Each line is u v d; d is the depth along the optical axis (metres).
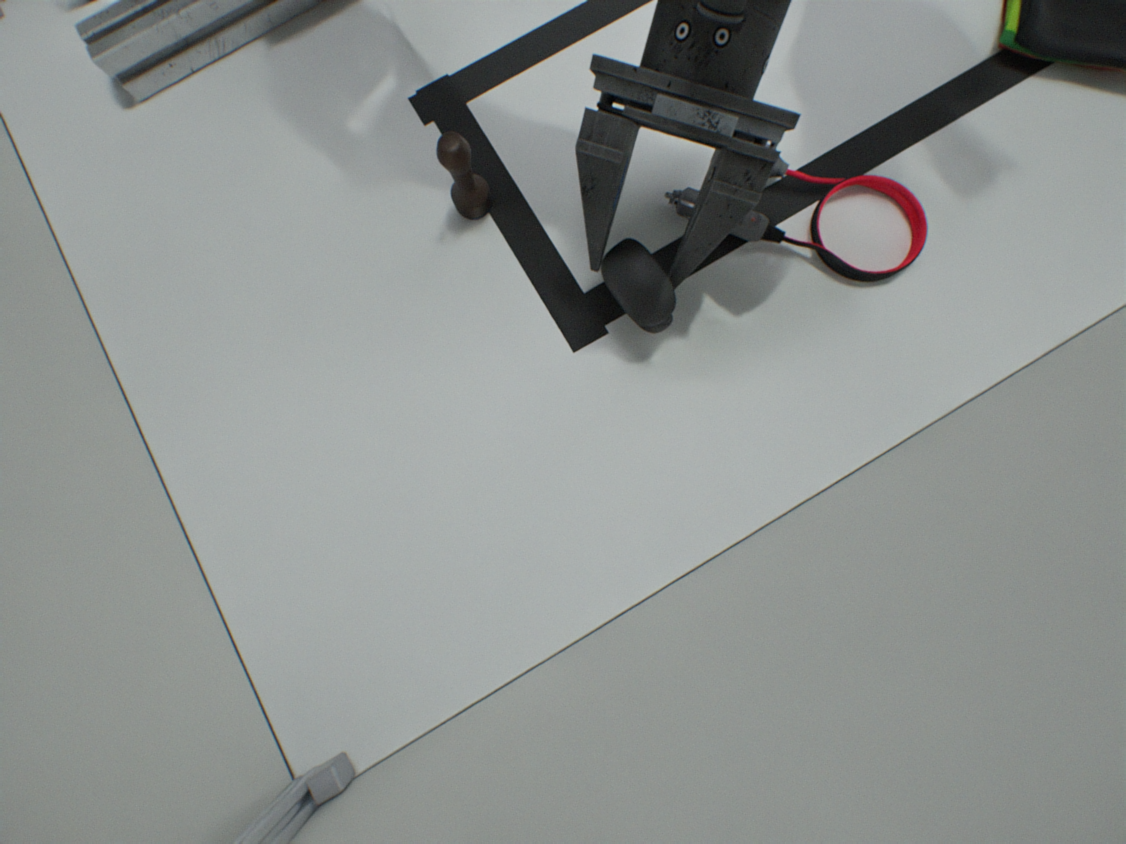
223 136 0.390
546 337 0.351
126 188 0.387
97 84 0.404
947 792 0.092
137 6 0.365
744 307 0.347
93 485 0.299
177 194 0.384
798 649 0.165
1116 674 0.095
